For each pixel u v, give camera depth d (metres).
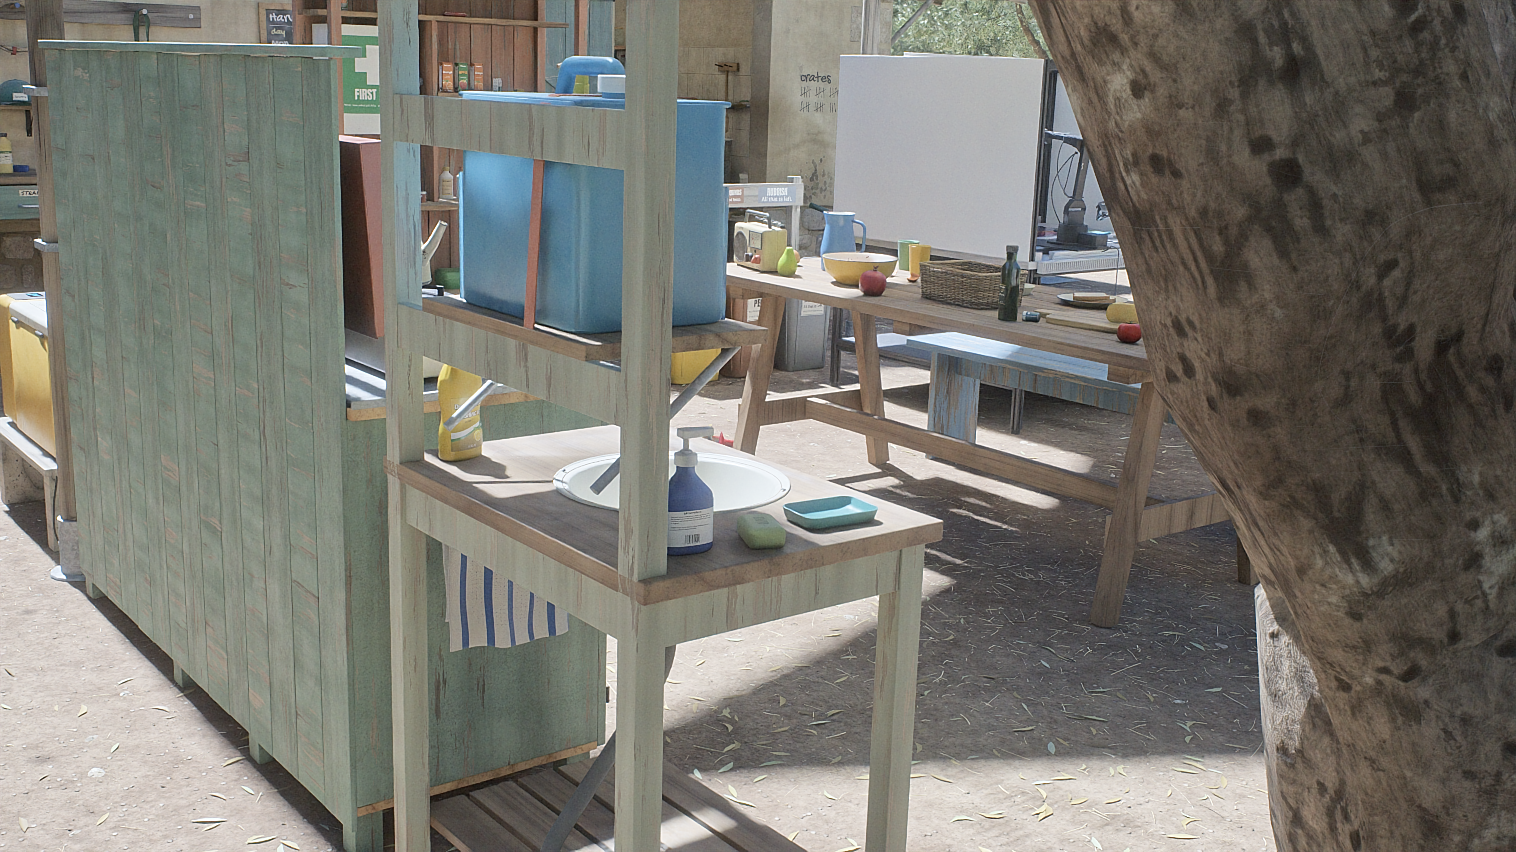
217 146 2.893
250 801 2.986
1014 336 4.166
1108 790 3.159
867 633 4.001
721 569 1.956
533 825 2.554
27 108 7.074
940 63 6.373
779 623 4.051
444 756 2.837
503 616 2.687
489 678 2.864
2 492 4.879
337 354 2.554
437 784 2.839
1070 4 0.835
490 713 2.881
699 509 1.990
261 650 3.018
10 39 7.128
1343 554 0.910
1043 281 11.153
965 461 4.915
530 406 2.801
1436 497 0.908
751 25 11.323
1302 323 0.849
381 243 2.602
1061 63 0.908
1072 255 6.317
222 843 2.823
